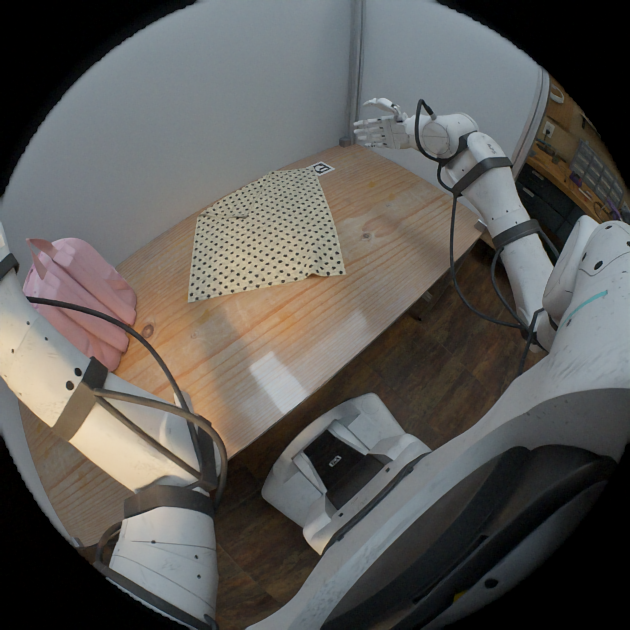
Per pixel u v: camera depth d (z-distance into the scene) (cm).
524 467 7.4
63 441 45.2
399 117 41.7
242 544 91.8
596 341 5.4
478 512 7.2
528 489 6.1
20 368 10.7
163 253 74.1
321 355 58.2
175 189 70.8
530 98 37.1
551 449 6.6
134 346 59.3
